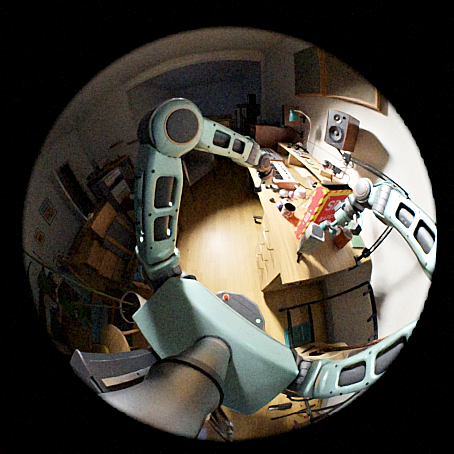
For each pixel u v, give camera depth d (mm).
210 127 168
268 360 129
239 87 2799
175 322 176
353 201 209
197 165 1786
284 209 635
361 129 280
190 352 82
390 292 224
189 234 1568
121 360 68
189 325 174
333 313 752
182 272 325
